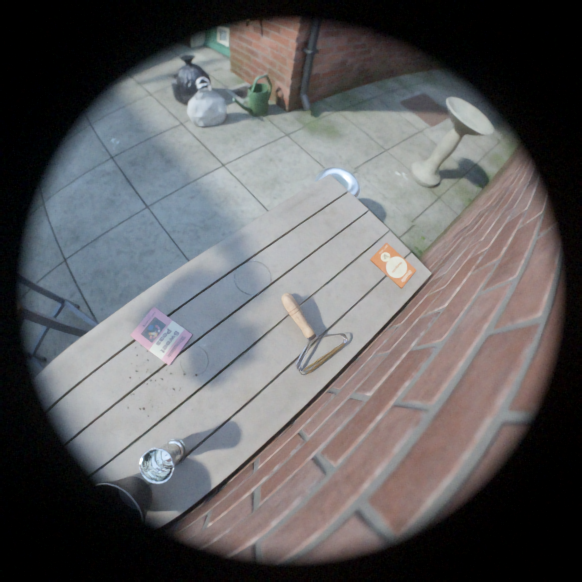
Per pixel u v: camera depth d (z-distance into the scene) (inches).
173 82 65.73
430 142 83.01
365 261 26.55
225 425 19.46
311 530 7.26
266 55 66.21
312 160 70.57
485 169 83.42
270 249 25.48
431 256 44.63
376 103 86.80
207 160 65.57
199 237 57.24
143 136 66.12
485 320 10.76
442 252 37.91
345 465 9.62
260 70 72.39
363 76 85.52
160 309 21.90
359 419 12.46
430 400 9.22
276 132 72.91
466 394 7.73
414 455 7.22
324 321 23.63
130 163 62.13
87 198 56.85
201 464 18.17
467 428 6.42
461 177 78.85
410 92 95.02
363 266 26.30
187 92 66.86
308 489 9.87
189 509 18.59
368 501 6.88
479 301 12.94
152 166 62.62
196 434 18.91
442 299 18.58
